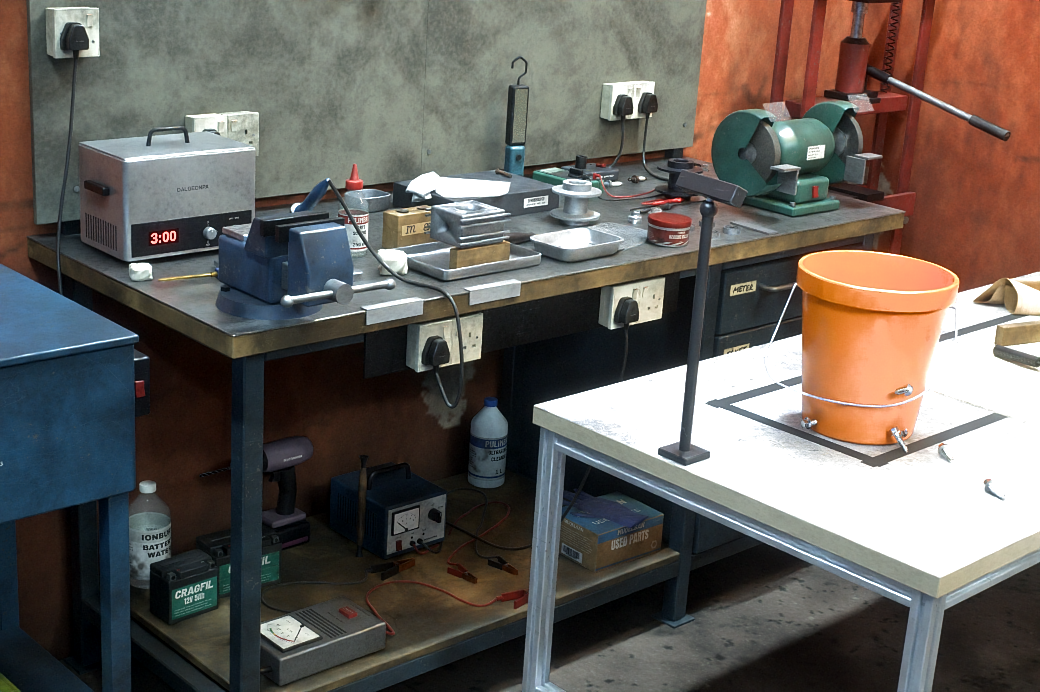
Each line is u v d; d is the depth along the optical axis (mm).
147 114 2989
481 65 3518
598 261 3023
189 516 3362
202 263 2832
